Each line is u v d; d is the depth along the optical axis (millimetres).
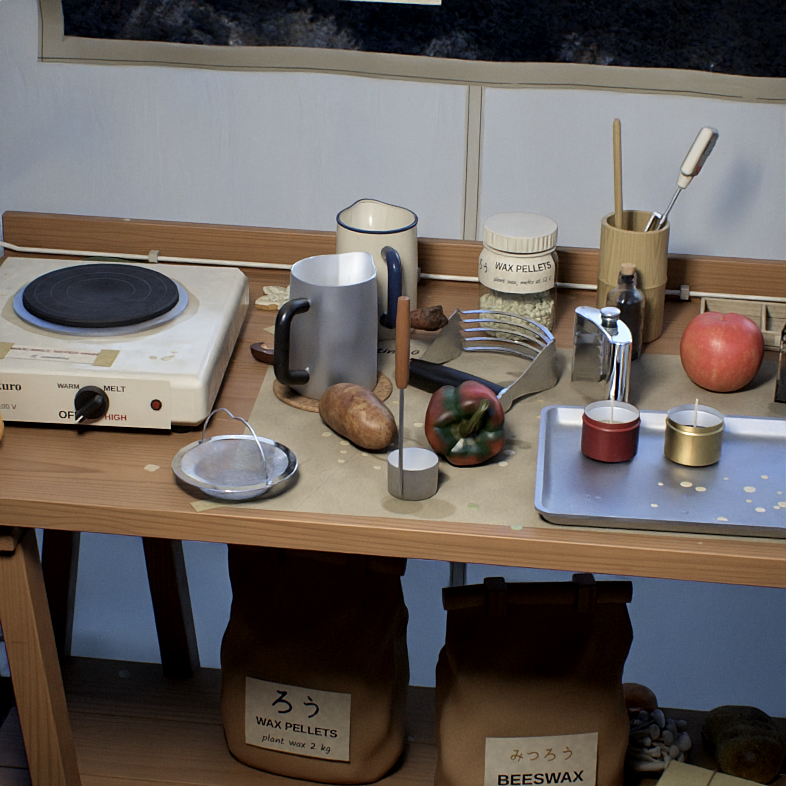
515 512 1891
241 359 2184
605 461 1977
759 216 2404
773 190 2389
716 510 1900
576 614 2232
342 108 2433
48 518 1900
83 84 2442
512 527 1864
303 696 2304
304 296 2045
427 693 2532
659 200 2418
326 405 2007
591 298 2356
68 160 2495
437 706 2291
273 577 2314
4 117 2463
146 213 2490
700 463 1971
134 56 2425
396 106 2412
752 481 1954
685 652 2663
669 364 2195
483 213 2449
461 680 2216
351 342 2058
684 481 1950
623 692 2269
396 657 2342
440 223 2456
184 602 2529
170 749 2415
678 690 2689
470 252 2365
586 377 2109
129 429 2029
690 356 2113
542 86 2379
